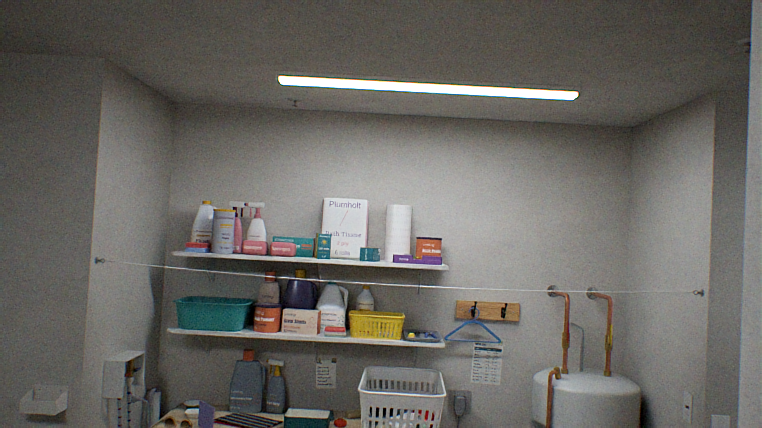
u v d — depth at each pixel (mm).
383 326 3067
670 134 2912
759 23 696
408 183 3362
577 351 3331
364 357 3329
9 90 2522
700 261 2572
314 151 3367
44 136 2516
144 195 3015
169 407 3320
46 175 2510
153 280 3192
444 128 3372
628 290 3312
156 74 2763
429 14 1844
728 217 2506
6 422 2476
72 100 2521
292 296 3234
